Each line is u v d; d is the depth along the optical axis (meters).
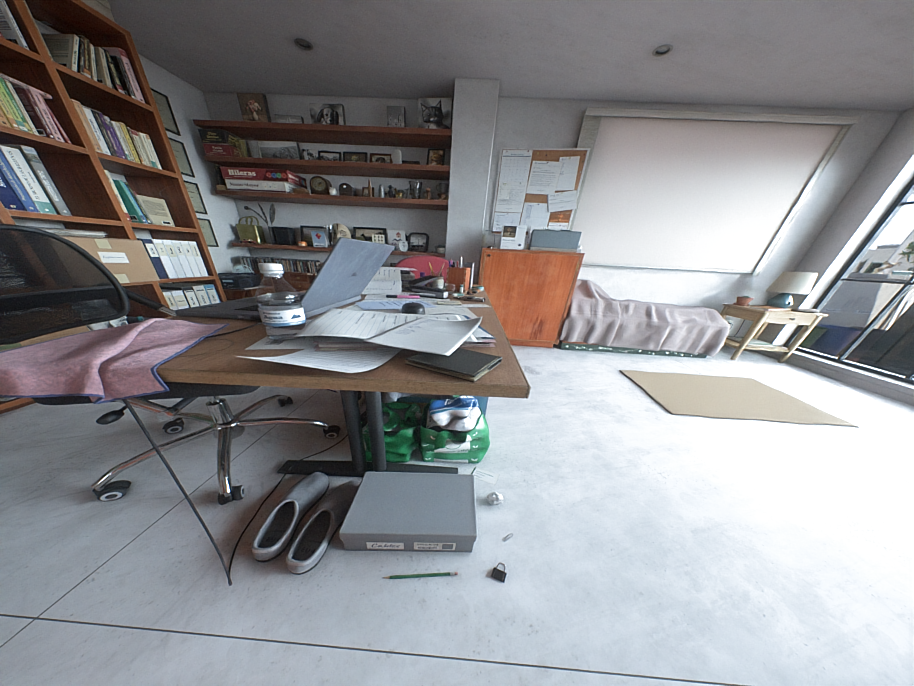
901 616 0.606
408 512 0.694
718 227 2.205
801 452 1.151
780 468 1.049
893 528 0.820
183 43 1.555
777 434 1.271
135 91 1.420
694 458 1.080
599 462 1.031
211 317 0.580
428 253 2.281
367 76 1.761
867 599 0.635
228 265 2.415
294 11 1.307
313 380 0.342
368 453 0.960
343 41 1.478
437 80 1.764
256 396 1.361
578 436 1.179
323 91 1.953
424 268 1.753
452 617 0.565
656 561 0.693
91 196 1.364
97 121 1.297
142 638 0.512
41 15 1.257
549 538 0.737
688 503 0.870
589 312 2.209
